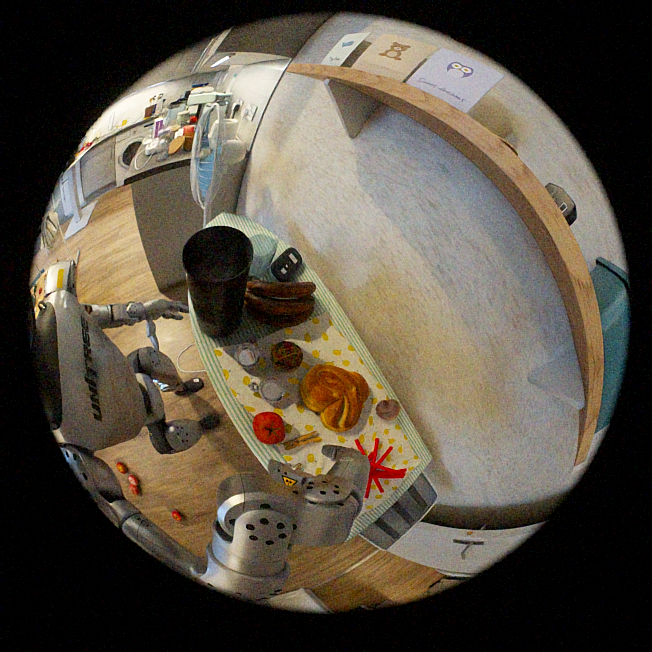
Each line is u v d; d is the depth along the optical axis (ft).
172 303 1.551
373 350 1.878
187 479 2.187
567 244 0.220
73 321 0.282
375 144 1.079
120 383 0.592
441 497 1.683
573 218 0.215
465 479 1.327
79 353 0.285
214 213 3.009
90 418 0.223
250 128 2.028
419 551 1.249
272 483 0.339
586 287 0.186
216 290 0.773
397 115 0.832
